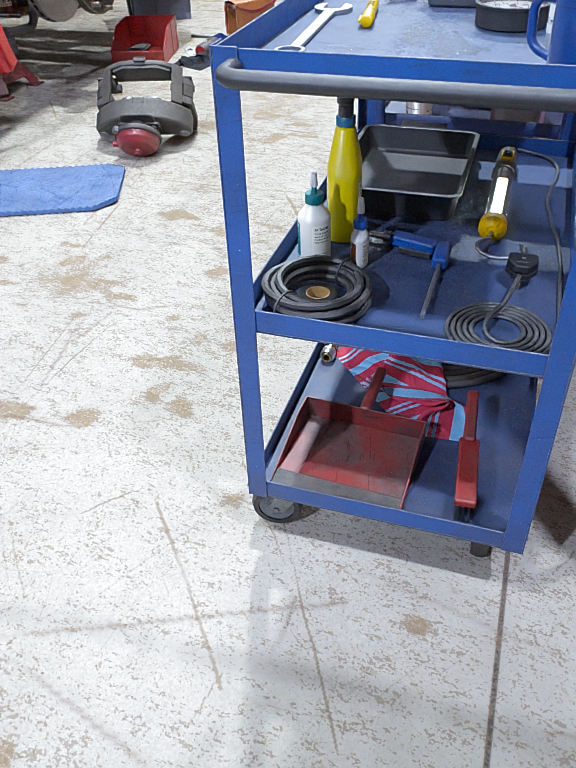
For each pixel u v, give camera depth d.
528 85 0.754
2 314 2.044
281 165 2.851
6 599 1.292
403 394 1.486
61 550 1.375
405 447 1.373
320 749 1.069
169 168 2.861
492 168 1.522
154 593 1.292
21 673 1.178
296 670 1.168
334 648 1.197
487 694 1.127
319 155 2.923
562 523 1.391
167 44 4.082
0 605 1.282
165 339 1.922
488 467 1.329
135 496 1.479
